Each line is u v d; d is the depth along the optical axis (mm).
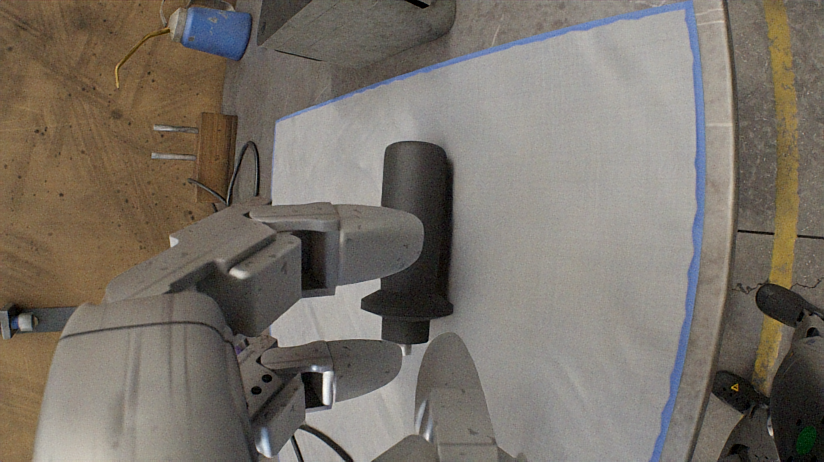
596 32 146
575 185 158
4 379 403
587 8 149
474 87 200
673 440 121
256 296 89
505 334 185
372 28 210
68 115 462
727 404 722
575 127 157
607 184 147
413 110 237
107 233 522
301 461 370
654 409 127
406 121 242
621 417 137
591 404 148
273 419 112
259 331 94
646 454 127
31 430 426
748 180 713
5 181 405
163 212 584
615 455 137
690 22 115
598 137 149
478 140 199
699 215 119
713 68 112
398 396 247
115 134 517
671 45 123
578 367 155
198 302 67
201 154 505
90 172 496
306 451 366
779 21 615
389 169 196
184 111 591
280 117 402
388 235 121
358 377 142
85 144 486
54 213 461
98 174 505
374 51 247
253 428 111
